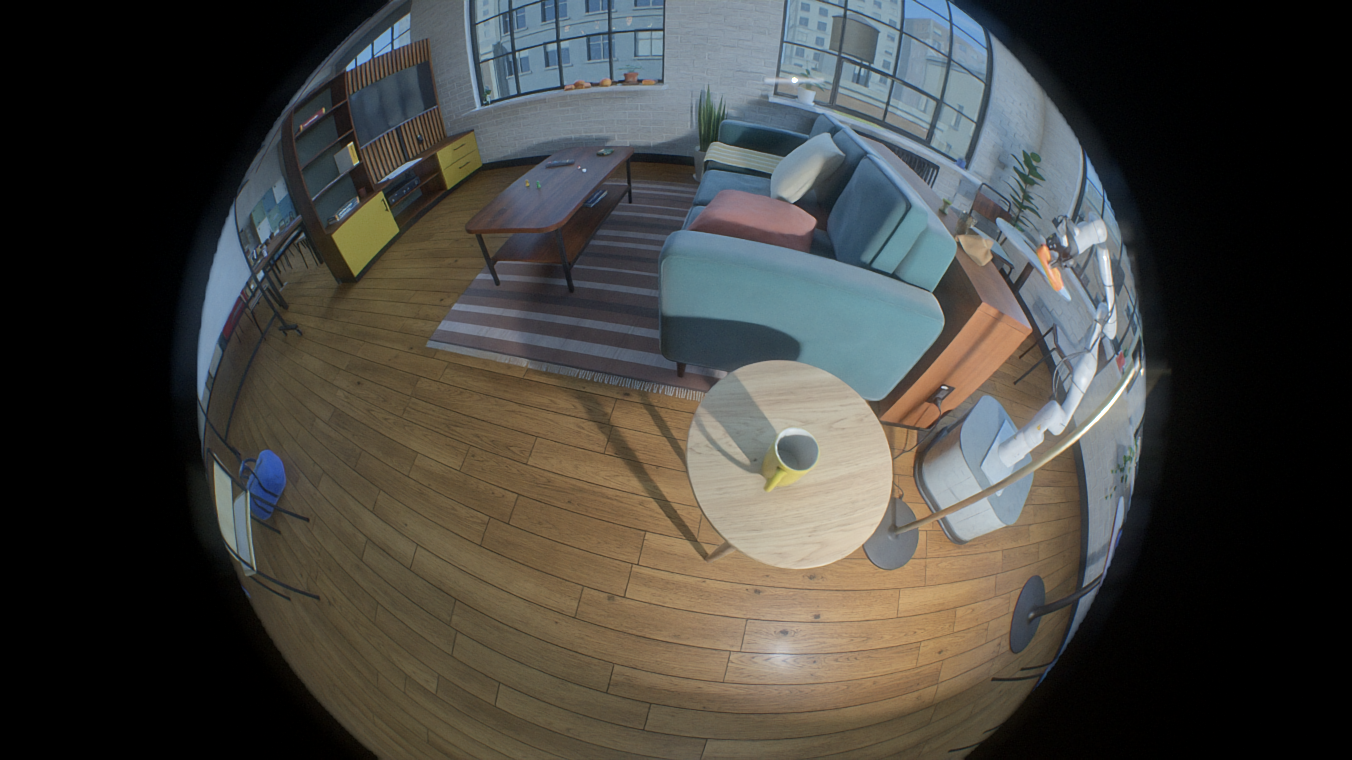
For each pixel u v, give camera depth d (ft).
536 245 5.073
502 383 4.180
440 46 4.506
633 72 6.008
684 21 4.695
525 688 2.142
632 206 6.834
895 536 2.982
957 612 2.369
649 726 2.010
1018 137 3.327
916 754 1.060
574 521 3.246
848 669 2.259
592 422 3.906
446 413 3.887
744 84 6.068
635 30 5.195
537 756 1.599
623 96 6.912
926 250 2.251
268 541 1.979
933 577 2.723
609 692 2.229
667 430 3.874
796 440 1.846
